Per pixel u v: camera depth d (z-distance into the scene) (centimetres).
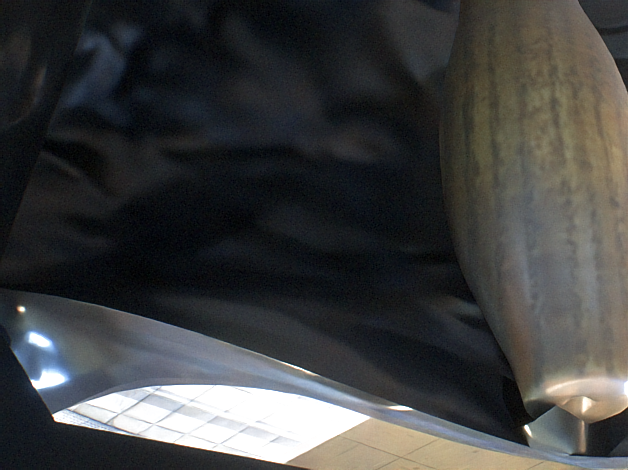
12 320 14.0
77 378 14.7
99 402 43.6
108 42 19.2
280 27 21.3
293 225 18.8
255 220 18.6
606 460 15.9
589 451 15.8
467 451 234.1
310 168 20.0
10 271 16.3
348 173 20.2
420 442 228.3
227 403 45.0
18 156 14.5
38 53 14.6
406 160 20.8
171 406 44.5
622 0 26.1
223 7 20.7
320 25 21.8
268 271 17.5
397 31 22.8
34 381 14.2
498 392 15.9
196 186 18.8
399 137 21.2
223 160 19.4
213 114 19.8
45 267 16.6
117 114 18.9
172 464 9.0
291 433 47.5
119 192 18.1
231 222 18.4
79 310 14.0
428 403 15.0
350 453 227.6
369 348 15.2
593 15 25.5
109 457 9.1
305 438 48.0
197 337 14.2
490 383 16.0
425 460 234.5
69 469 8.9
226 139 19.7
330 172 20.1
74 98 18.5
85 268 16.8
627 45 24.7
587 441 15.8
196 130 19.5
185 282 16.7
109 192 18.1
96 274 16.7
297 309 15.2
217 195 18.8
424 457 233.4
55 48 14.9
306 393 15.2
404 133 21.4
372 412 15.1
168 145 19.1
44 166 17.7
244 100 20.3
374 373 14.9
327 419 47.0
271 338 14.5
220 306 14.6
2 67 14.1
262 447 48.0
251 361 14.4
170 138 19.2
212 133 19.6
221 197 18.8
